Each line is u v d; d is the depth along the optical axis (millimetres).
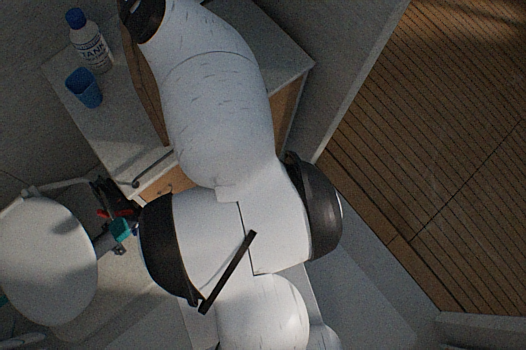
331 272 1615
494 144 1863
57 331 1354
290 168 379
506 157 1849
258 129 332
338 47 916
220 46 358
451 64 1974
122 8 379
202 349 907
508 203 1779
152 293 1529
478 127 1880
